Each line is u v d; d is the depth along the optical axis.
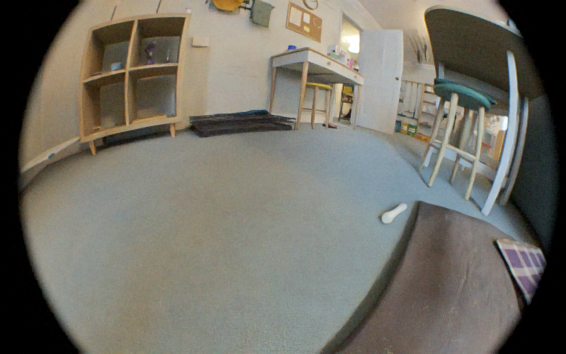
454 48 0.359
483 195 0.520
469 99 0.350
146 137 0.918
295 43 1.571
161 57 0.848
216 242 0.245
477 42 0.192
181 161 0.546
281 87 1.727
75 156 0.491
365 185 0.501
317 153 0.780
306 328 0.136
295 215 0.337
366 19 2.091
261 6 1.039
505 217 0.297
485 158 0.643
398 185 0.527
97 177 0.342
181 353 0.079
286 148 0.808
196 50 1.013
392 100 2.294
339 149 0.910
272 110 1.779
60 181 0.228
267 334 0.126
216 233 0.263
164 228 0.245
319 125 1.986
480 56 0.252
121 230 0.203
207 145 0.762
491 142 1.962
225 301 0.157
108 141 0.781
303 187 0.453
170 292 0.144
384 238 0.281
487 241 0.139
